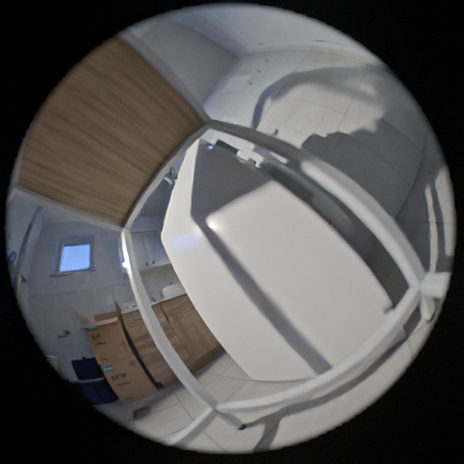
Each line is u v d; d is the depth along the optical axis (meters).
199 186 0.387
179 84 0.192
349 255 0.148
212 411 0.096
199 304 0.451
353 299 0.137
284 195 0.219
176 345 0.744
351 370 0.058
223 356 0.775
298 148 0.184
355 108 0.353
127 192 0.351
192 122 0.325
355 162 0.479
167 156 0.364
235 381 0.341
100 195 0.283
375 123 0.295
